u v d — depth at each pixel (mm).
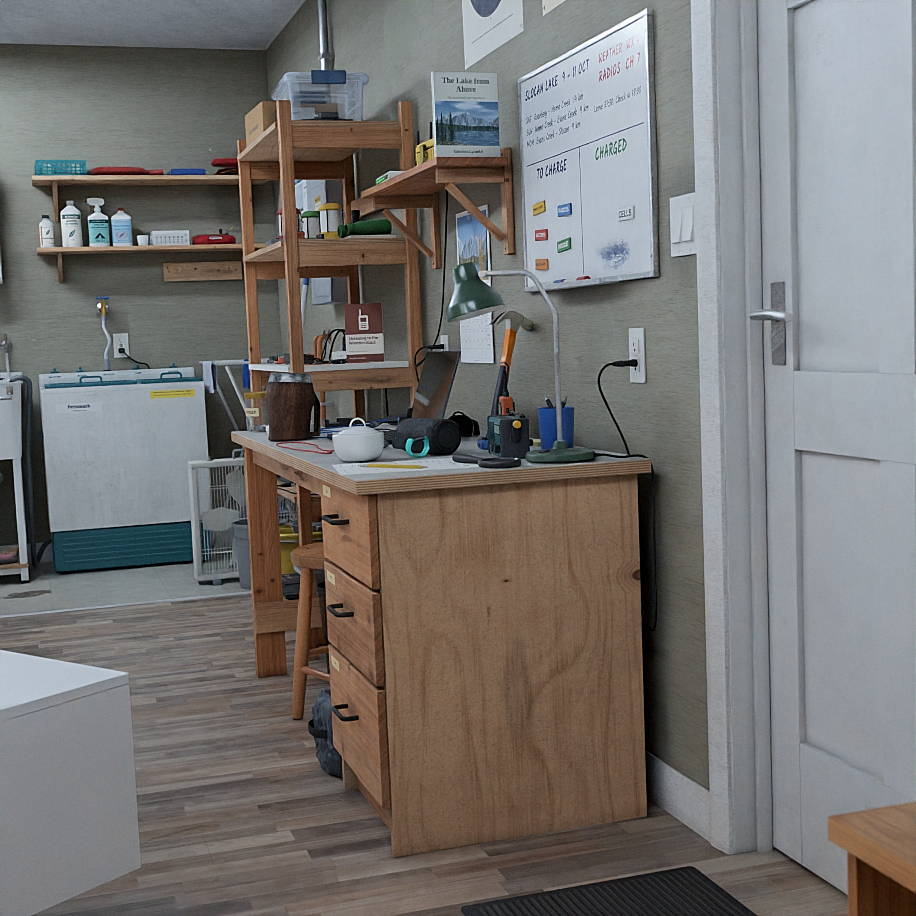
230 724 3554
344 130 4126
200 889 2487
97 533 6044
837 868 2353
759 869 2474
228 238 6400
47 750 2138
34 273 6298
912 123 2022
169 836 2761
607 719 2719
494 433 2858
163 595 5427
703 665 2615
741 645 2516
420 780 2605
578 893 2382
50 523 5970
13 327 6288
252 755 3280
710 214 2446
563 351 3187
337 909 2375
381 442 2862
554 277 3178
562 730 2690
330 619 2935
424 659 2588
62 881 2167
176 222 6481
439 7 3911
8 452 5760
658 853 2568
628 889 2400
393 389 4692
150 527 6114
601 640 2702
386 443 3152
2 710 2069
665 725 2795
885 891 1523
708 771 2625
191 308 6534
